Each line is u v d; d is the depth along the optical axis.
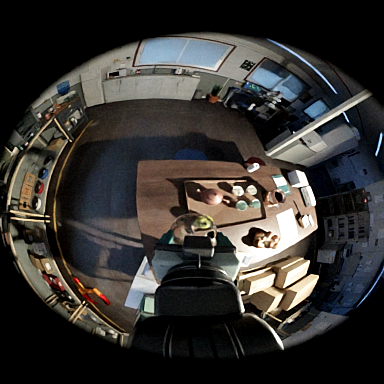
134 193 1.144
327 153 1.675
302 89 1.251
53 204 0.683
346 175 2.860
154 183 0.530
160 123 1.521
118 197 1.071
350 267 0.973
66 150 0.863
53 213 0.657
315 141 1.393
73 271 0.517
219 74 1.271
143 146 1.321
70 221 0.761
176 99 1.920
